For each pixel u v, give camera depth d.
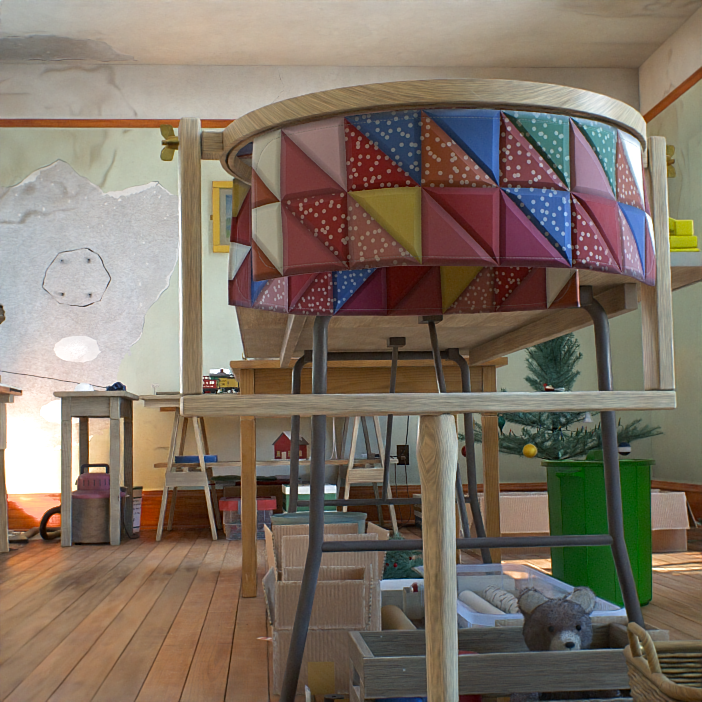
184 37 6.217
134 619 3.150
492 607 2.636
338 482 6.350
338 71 6.734
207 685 2.281
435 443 1.290
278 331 2.664
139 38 6.219
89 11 5.818
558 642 1.741
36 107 6.586
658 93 6.529
